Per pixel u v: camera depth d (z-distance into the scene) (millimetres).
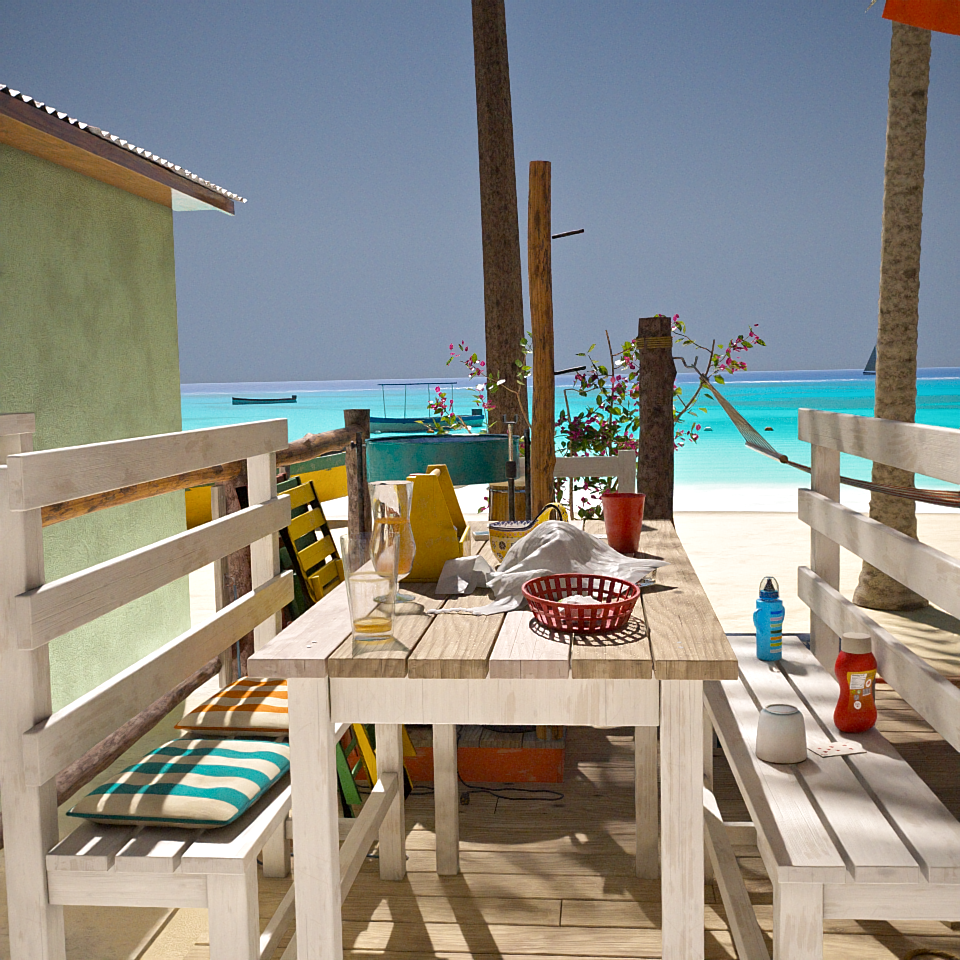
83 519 4440
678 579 2136
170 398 5354
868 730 2196
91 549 4506
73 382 4370
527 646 1634
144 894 1741
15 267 3946
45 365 4151
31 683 1719
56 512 2141
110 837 1757
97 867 1692
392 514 4624
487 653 1598
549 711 1621
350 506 4951
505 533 2281
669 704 1587
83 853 1699
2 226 3863
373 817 2698
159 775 1894
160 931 2807
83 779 2244
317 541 3420
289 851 3105
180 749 2034
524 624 1779
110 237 4718
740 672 2668
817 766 2001
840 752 2064
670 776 1596
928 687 1891
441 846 3055
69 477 1794
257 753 1999
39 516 1747
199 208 5418
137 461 2058
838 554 2867
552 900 2899
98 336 4593
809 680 2558
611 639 1665
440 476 2370
